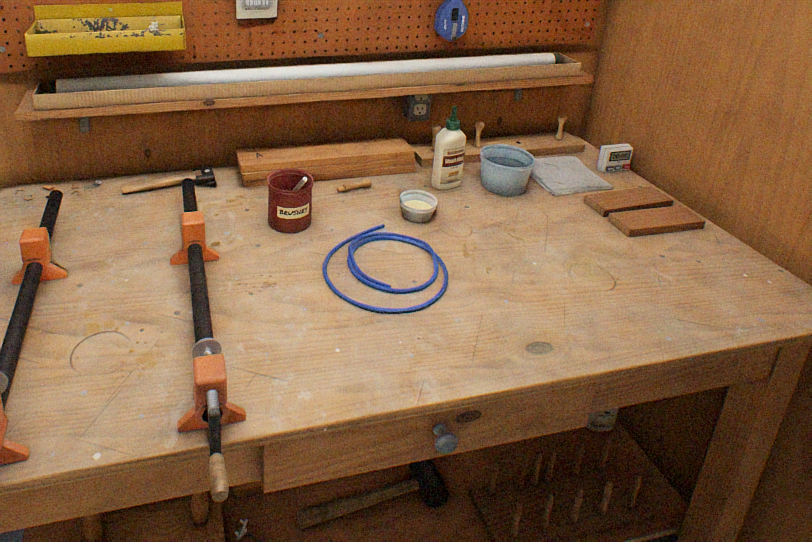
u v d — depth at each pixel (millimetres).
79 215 1254
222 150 1466
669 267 1125
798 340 968
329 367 885
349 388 850
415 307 999
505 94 1596
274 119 1469
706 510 1207
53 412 804
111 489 810
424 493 1299
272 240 1183
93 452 751
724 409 1154
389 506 1306
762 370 1052
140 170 1435
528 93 1611
